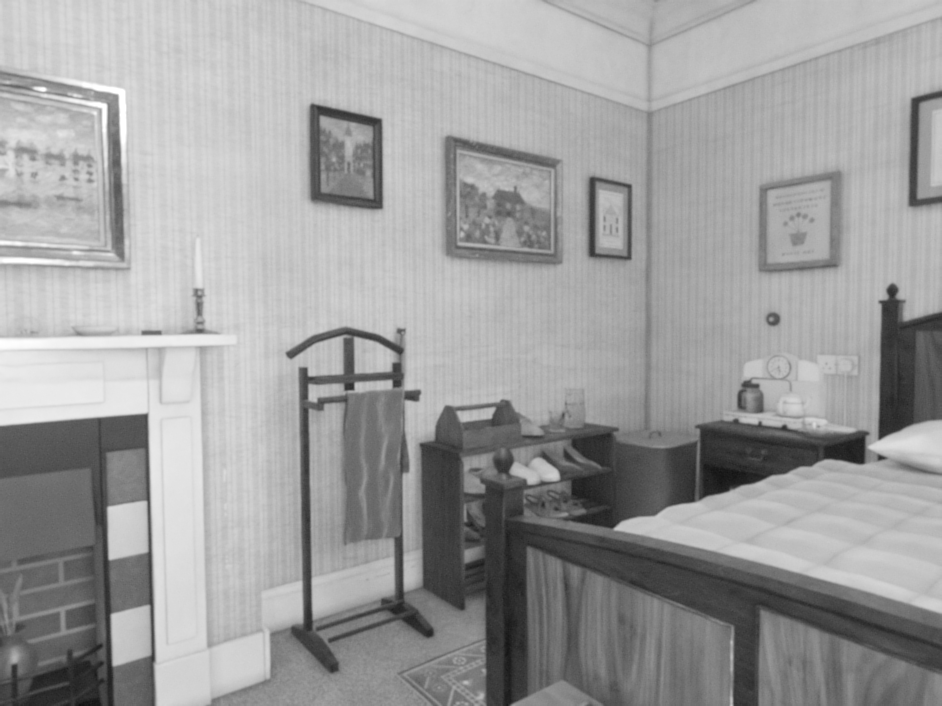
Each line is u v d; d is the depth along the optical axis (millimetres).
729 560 935
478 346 2911
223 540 1943
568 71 3210
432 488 2641
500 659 1327
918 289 2592
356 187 2491
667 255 3544
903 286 2634
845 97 2788
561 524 1207
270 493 2336
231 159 1922
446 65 2754
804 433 2616
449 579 2562
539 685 1249
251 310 1973
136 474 1775
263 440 2314
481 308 2915
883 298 2694
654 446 3138
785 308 3028
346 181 2464
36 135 1581
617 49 3433
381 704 1890
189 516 1842
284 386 2355
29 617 1831
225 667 1941
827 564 1291
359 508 2155
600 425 3115
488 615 1355
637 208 3579
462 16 2797
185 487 1833
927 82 2544
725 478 2989
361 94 2510
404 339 2623
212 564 1926
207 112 1876
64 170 1619
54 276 1657
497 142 2942
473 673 2044
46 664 1859
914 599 1118
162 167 1806
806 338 2954
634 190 3558
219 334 1802
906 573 1218
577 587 1158
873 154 2707
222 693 1938
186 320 1858
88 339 1562
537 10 3068
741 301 3204
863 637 779
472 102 2846
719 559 941
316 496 2447
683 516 1602
